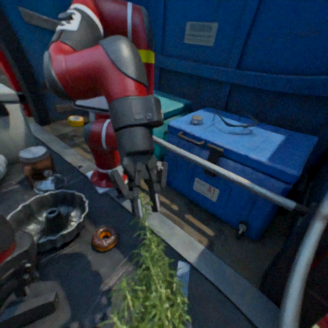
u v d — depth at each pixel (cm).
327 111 98.5
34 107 150.4
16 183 102.7
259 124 100.4
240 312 66.4
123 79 34.8
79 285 66.2
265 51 103.9
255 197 77.4
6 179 104.9
